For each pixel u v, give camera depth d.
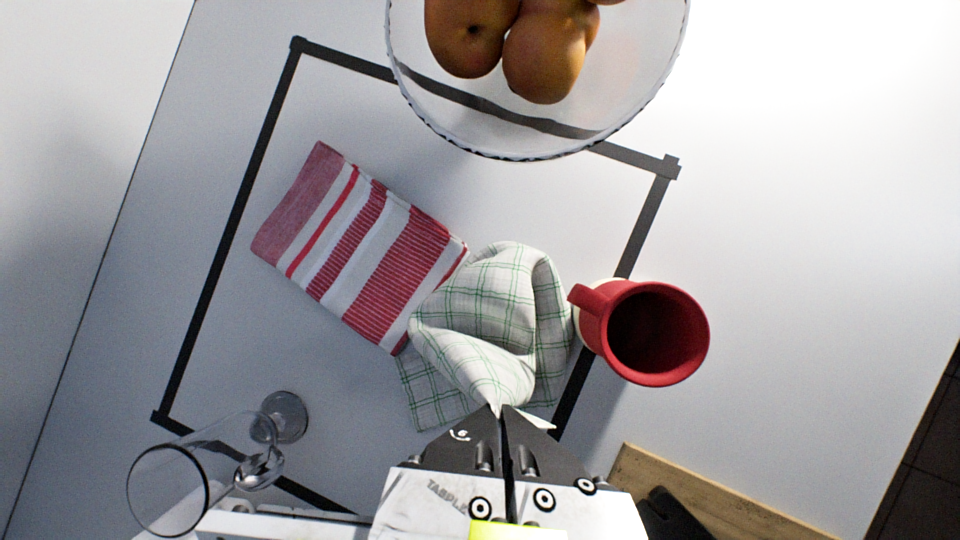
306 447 0.399
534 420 0.227
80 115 0.365
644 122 0.352
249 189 0.410
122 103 0.395
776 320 0.335
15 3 0.298
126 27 0.372
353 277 0.382
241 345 0.411
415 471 0.114
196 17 0.422
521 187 0.368
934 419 0.976
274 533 0.101
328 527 0.104
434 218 0.381
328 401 0.396
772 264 0.336
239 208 0.412
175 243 0.423
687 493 0.336
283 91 0.405
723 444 0.341
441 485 0.110
